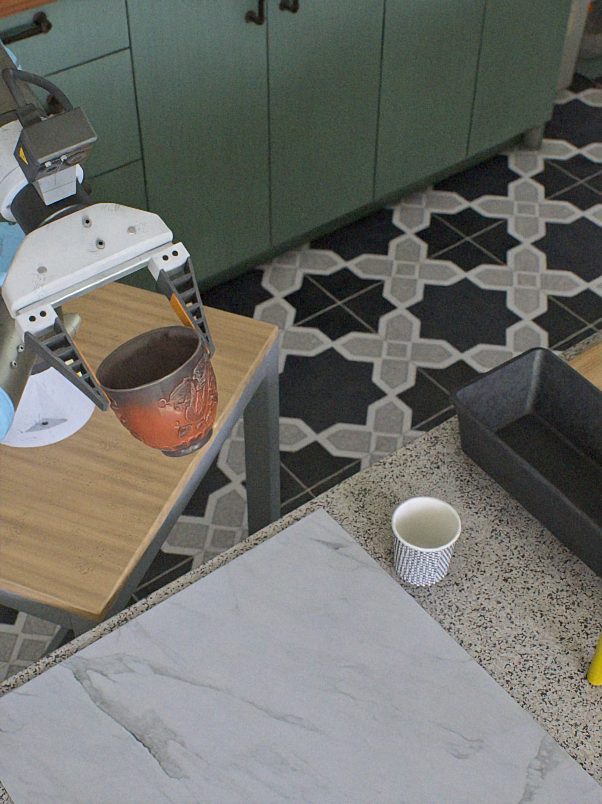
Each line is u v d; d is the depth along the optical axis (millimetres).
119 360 790
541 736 953
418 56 2642
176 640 1016
